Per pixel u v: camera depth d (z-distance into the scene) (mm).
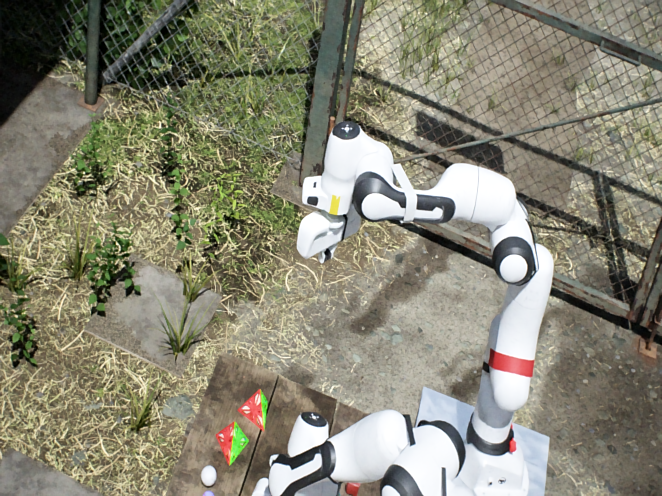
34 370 4337
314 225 2827
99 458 4125
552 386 4842
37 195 4984
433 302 5045
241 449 3161
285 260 5034
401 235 5311
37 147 5198
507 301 2951
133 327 4573
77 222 4929
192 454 3119
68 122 5364
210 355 4567
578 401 4813
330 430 3322
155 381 4419
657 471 4636
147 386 4190
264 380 3353
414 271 5159
